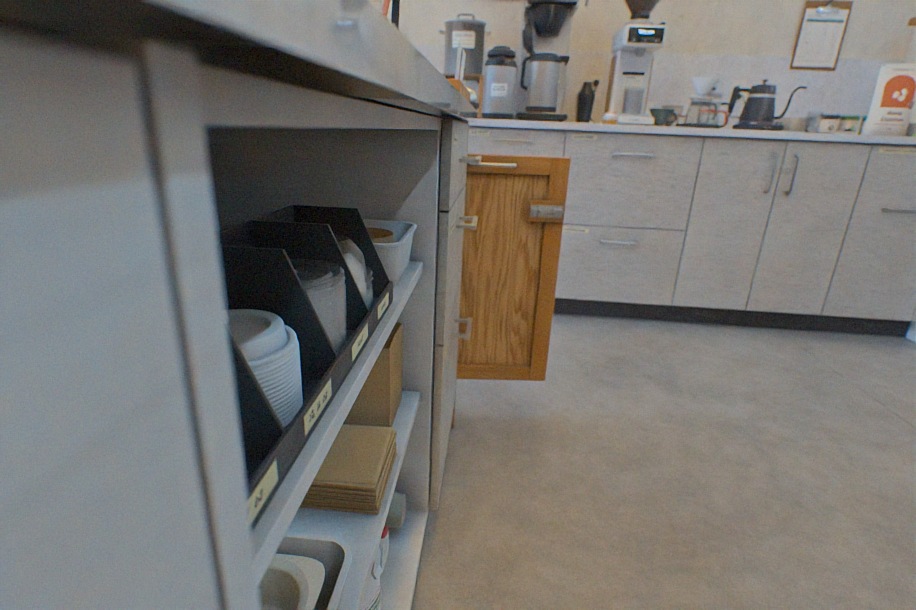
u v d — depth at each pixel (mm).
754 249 2320
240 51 322
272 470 301
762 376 1972
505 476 1337
